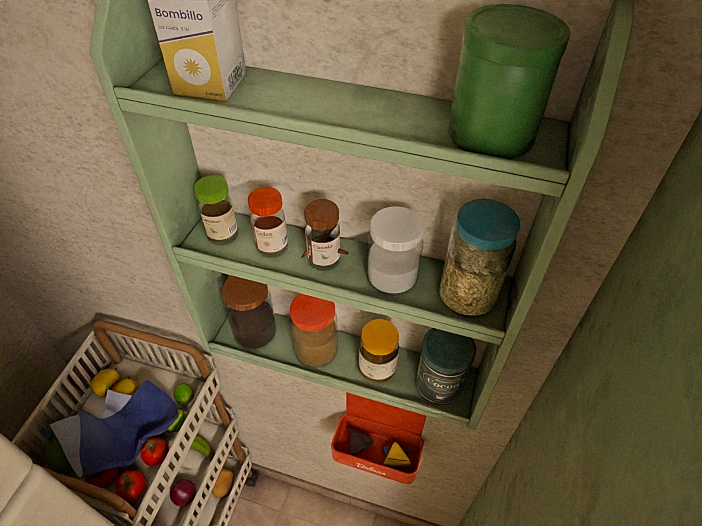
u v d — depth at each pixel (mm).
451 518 1526
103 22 509
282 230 706
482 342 848
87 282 1139
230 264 712
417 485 1412
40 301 1302
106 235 970
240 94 554
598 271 662
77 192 897
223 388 1336
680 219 465
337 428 1172
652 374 445
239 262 727
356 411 1176
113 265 1046
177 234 735
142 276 1041
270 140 674
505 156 476
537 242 552
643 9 434
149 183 643
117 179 835
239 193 768
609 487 476
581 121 456
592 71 459
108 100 556
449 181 632
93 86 701
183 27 491
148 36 575
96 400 1230
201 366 1158
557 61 422
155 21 493
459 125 478
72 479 934
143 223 903
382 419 1164
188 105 526
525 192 609
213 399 1237
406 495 1498
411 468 1173
